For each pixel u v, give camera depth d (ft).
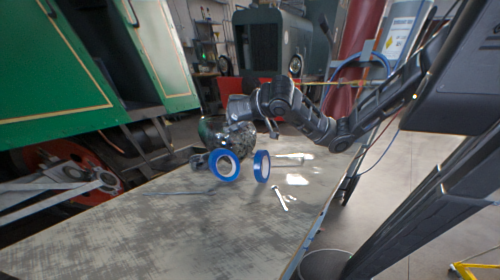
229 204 1.724
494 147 0.951
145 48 3.685
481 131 0.974
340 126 1.647
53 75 2.864
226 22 16.128
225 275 1.156
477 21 0.681
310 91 13.570
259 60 10.796
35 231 6.646
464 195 1.179
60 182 4.270
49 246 1.337
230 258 1.255
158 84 4.143
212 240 1.380
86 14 3.554
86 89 3.230
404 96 1.303
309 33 11.736
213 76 15.768
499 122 1.011
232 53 17.996
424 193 1.510
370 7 2.938
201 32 14.699
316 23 11.653
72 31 2.834
